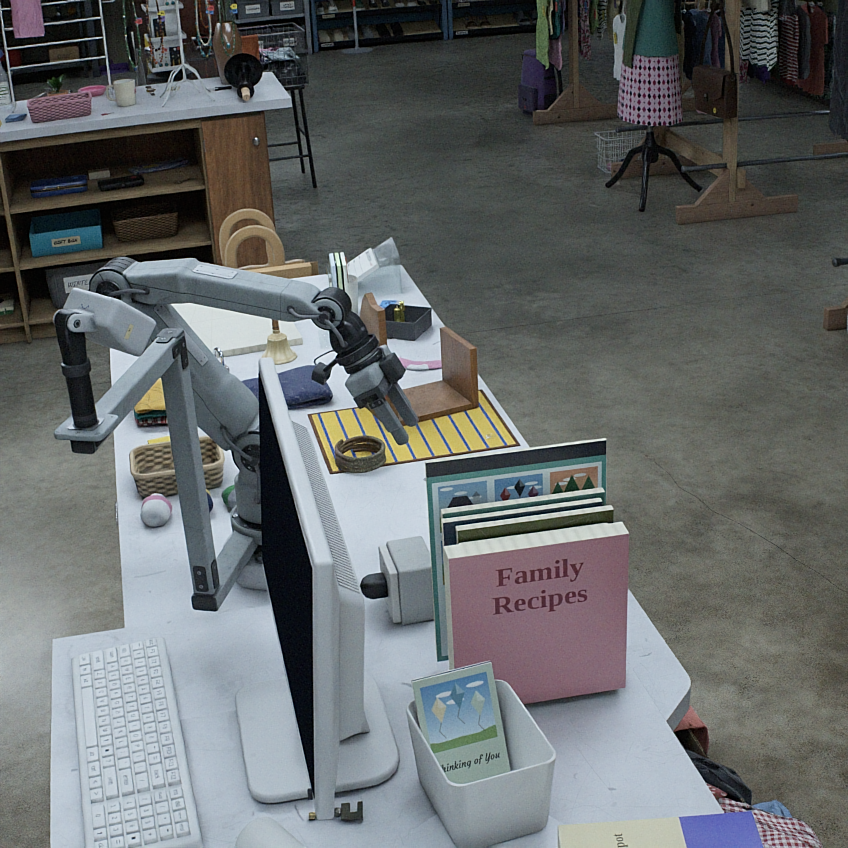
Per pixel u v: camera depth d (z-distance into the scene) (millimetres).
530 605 1656
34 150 5805
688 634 3449
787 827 2485
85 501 4274
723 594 3609
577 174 7551
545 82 8779
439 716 1586
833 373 4897
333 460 2558
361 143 8478
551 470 1719
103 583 3814
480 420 2686
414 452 2572
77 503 4264
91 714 1728
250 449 2086
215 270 2020
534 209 6958
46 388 5133
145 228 5633
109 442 4664
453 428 2659
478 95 9662
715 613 3529
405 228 6761
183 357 1820
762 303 5579
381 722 1697
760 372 4935
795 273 5900
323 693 1346
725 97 6290
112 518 4163
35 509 4240
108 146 5877
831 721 3089
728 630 3454
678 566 3751
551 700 1747
